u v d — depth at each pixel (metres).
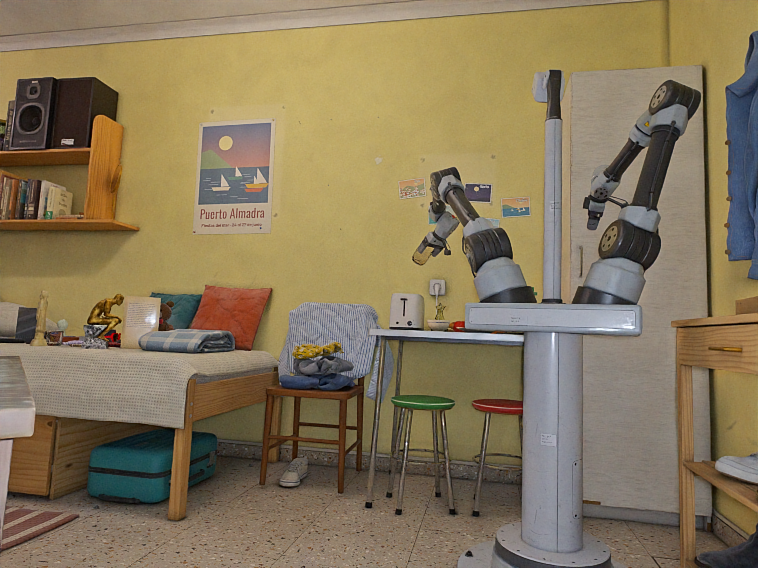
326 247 2.969
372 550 1.746
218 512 2.041
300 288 2.973
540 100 1.702
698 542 1.945
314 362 2.416
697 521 2.098
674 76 2.260
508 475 2.631
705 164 2.229
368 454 2.783
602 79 2.319
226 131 3.176
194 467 2.335
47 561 1.566
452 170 2.043
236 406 2.382
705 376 2.107
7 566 1.523
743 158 1.605
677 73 2.259
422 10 2.996
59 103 3.175
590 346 2.205
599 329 1.410
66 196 3.201
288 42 3.163
